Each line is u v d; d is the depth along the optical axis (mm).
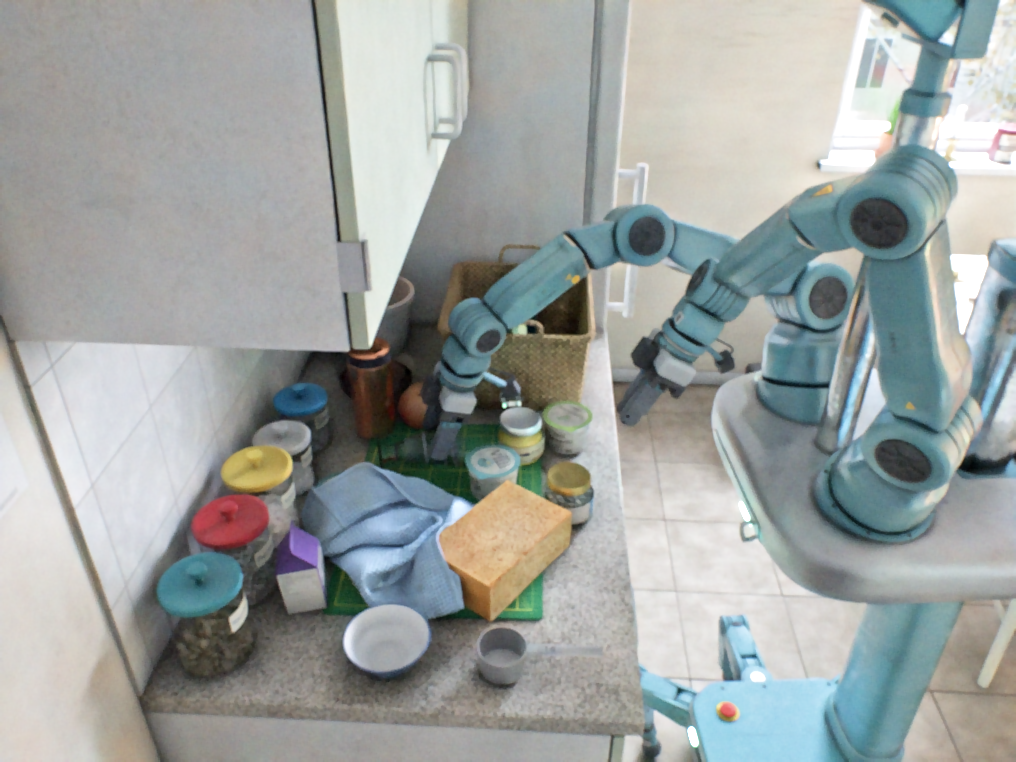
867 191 833
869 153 2860
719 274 1057
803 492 1187
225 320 726
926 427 969
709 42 2628
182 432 1108
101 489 907
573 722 998
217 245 688
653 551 2508
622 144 2815
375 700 1015
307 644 1086
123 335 740
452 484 1358
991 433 1208
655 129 2782
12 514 766
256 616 1126
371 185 721
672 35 2623
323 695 1021
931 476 992
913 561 1089
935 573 1091
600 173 1632
